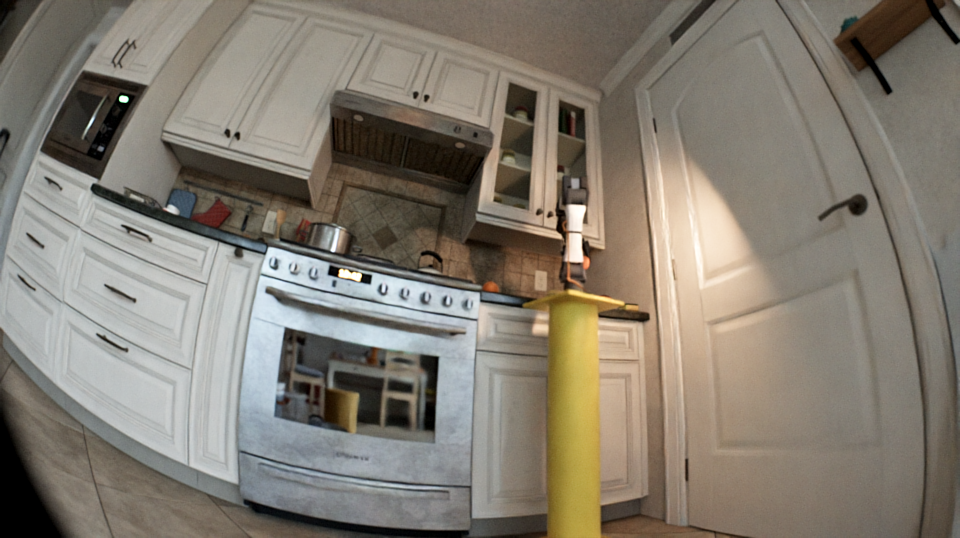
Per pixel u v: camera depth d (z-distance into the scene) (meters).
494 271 2.022
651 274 1.649
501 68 2.230
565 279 1.233
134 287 0.623
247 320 0.853
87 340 0.412
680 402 1.272
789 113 1.150
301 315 0.932
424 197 1.996
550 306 1.180
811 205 1.016
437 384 1.062
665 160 1.743
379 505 0.798
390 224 1.835
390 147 1.735
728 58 1.477
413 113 1.604
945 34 0.625
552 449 0.953
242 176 1.414
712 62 1.579
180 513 0.342
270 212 1.496
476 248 2.026
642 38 2.088
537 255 2.195
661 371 1.428
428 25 1.976
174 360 0.641
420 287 1.178
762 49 1.306
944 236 0.616
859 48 0.804
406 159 1.826
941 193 0.641
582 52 2.215
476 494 0.976
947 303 0.561
